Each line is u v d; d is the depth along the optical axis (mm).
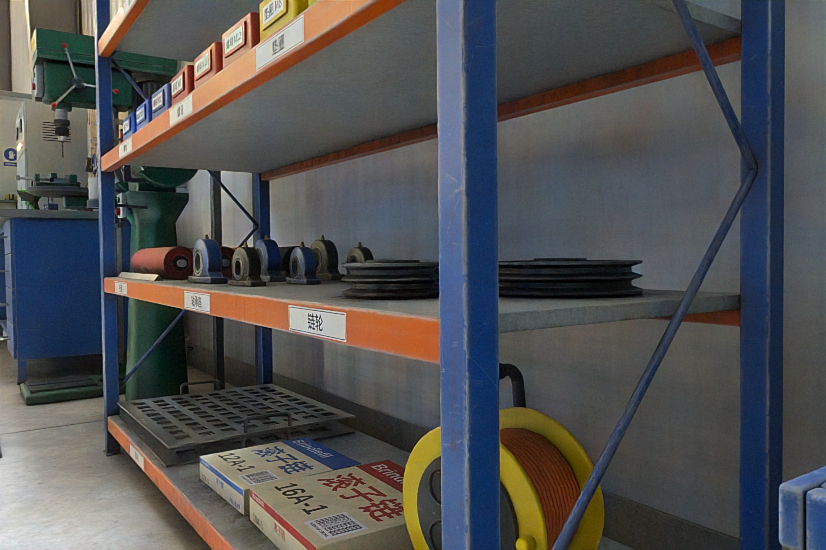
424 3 765
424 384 1840
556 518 831
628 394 1276
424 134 1498
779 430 884
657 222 1214
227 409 1904
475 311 581
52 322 3266
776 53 862
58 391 2806
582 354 1368
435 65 1016
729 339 1106
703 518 1153
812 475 319
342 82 1109
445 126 592
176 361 2471
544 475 843
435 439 882
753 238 877
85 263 3345
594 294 845
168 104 1595
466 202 574
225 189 2256
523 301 810
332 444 1709
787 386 1030
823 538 293
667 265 1199
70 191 2838
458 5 573
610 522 1310
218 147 1753
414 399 1882
